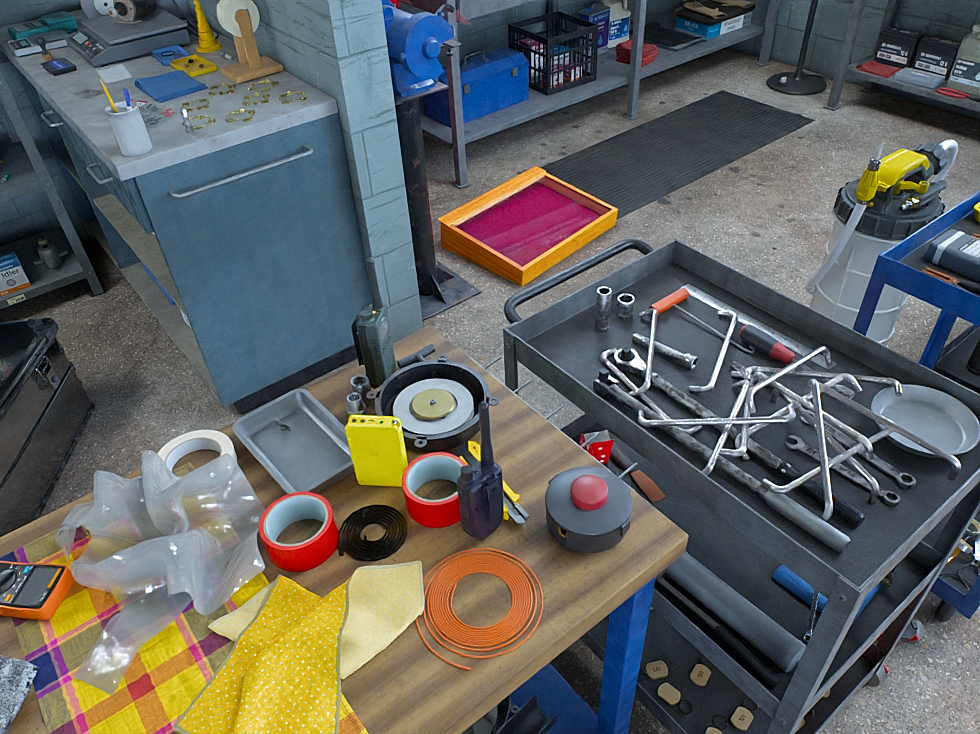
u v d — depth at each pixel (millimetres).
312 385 1236
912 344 2546
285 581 944
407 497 994
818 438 1076
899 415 1163
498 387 1214
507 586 935
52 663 882
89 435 2381
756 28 4480
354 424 991
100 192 2746
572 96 3805
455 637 883
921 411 1168
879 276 1466
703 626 1296
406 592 933
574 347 1346
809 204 3283
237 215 2041
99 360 2667
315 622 886
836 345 1309
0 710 818
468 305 2824
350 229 2297
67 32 2598
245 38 2133
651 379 1251
